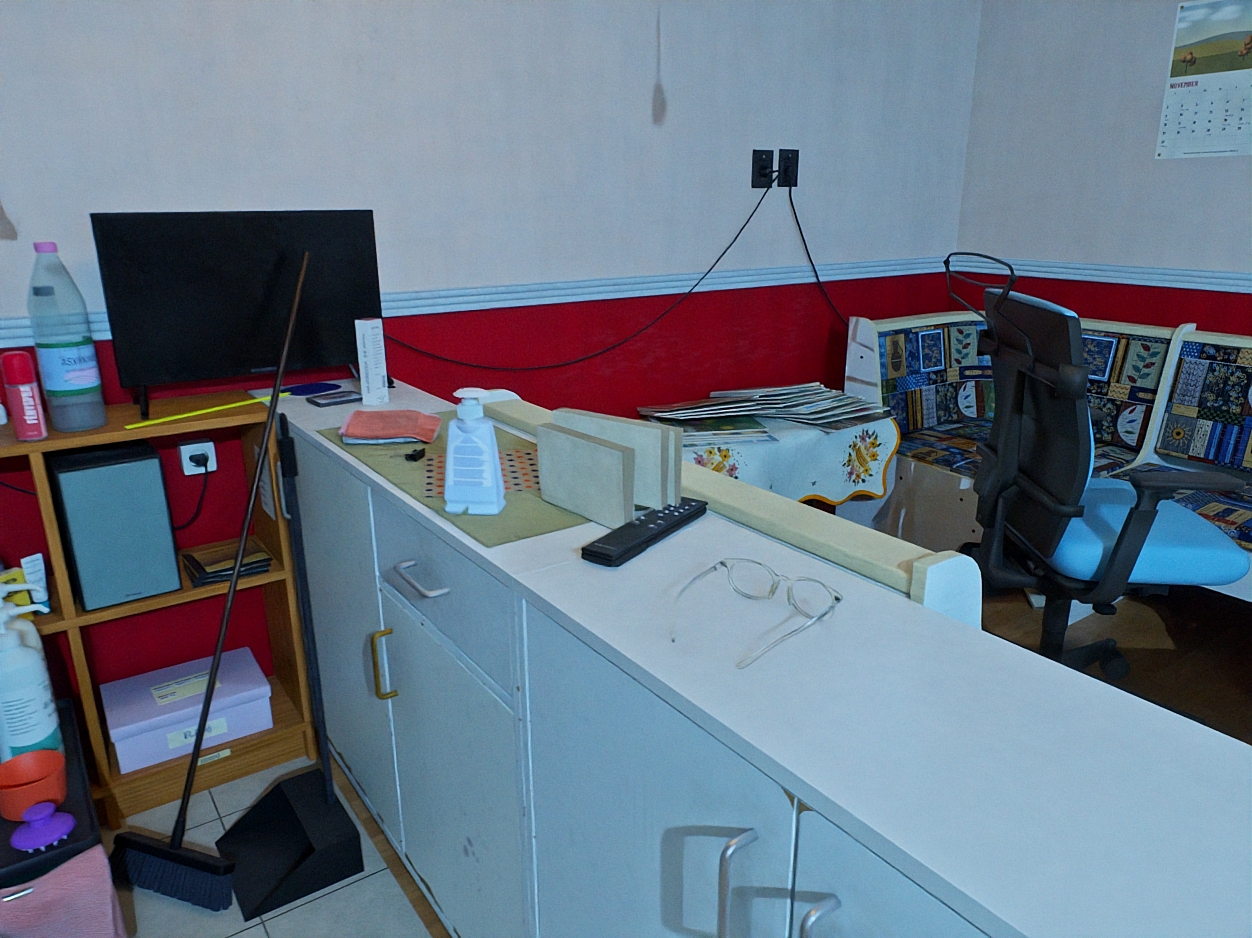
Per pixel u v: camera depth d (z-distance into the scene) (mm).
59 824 1283
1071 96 2826
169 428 1626
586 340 2424
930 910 561
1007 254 3097
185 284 1721
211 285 1748
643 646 824
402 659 1360
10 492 1736
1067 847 569
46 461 1656
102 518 1606
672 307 2486
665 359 2599
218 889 1535
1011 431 1886
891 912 590
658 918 850
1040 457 1866
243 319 1797
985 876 545
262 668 2121
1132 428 2646
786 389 2577
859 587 946
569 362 2345
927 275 3200
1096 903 524
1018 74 2952
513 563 1010
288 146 1872
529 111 2165
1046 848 568
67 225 1683
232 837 1725
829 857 631
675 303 2491
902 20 2816
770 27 2523
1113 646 2256
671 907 826
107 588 1639
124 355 1690
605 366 2481
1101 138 2774
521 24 2099
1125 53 2675
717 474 1259
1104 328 2702
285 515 1702
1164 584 1859
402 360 2134
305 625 1580
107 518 1611
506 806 1118
